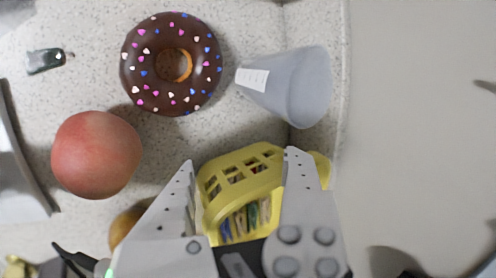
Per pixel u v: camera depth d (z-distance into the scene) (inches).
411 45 4.39
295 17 8.11
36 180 5.77
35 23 4.33
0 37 3.61
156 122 7.73
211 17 7.35
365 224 7.79
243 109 9.40
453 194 3.37
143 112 7.36
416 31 4.02
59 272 5.77
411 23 4.08
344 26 6.07
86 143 4.30
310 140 9.68
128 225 6.42
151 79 5.85
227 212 5.57
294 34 8.58
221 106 8.83
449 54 3.11
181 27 5.67
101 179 4.51
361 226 8.06
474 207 2.33
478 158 2.45
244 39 8.30
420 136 4.81
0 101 4.09
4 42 3.79
